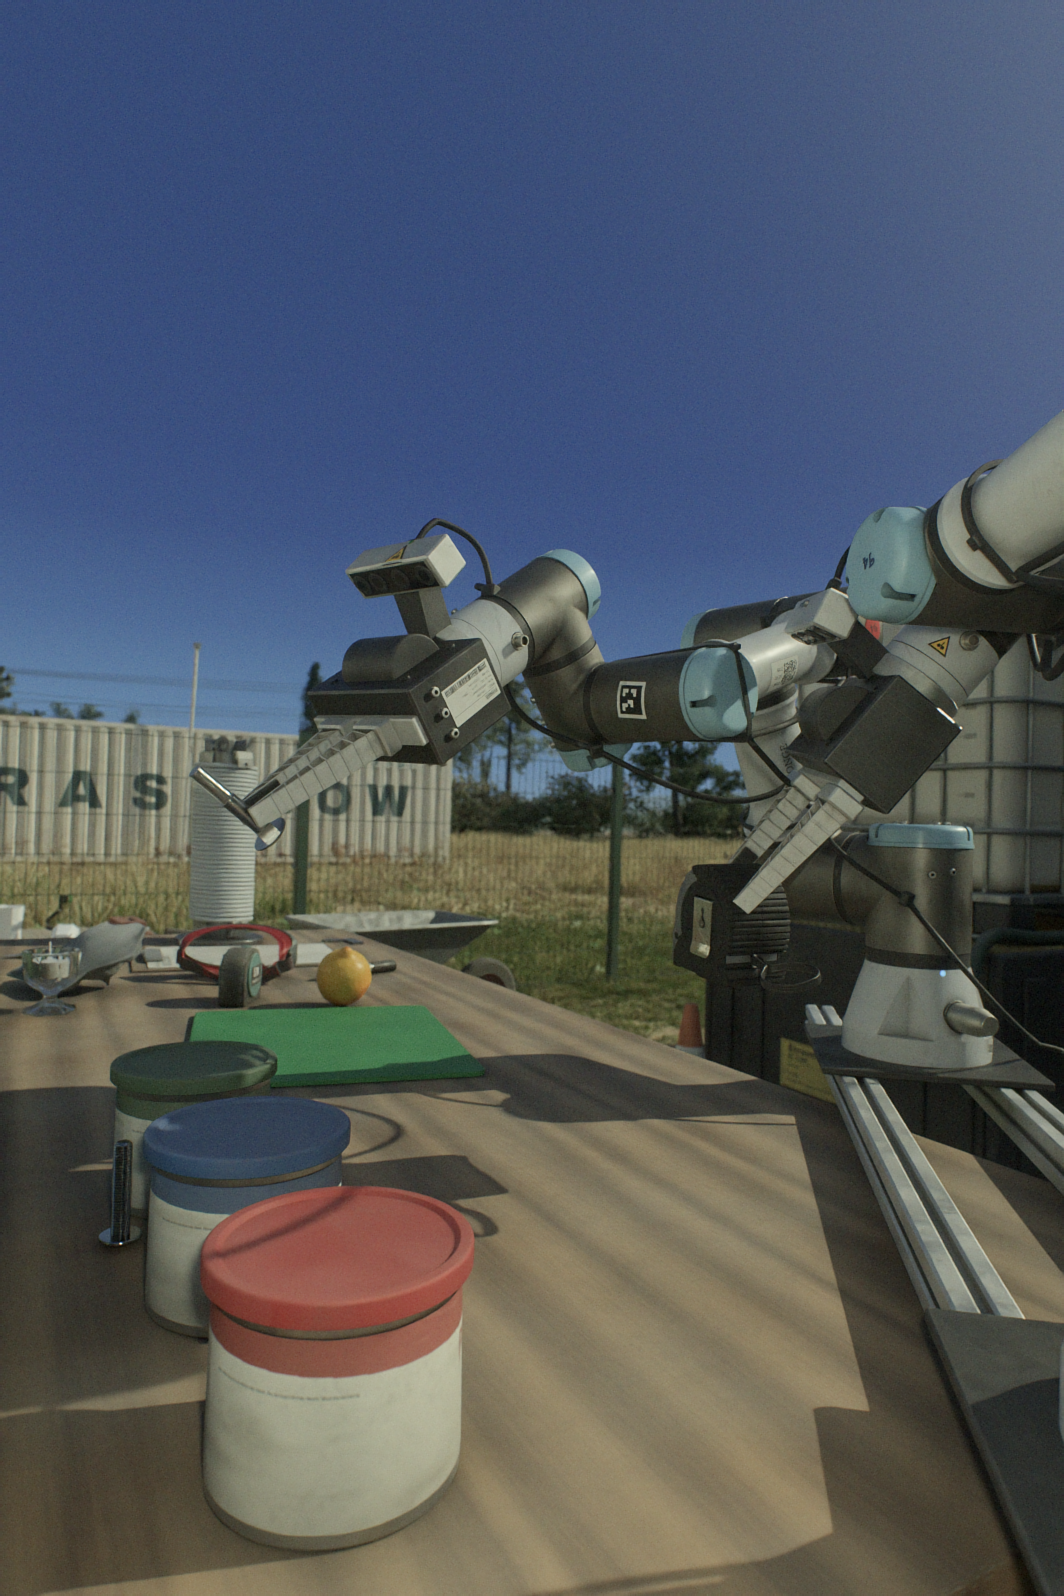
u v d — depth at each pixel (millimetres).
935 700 617
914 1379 412
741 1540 316
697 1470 350
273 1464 306
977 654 615
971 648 613
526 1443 362
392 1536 313
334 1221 368
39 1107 744
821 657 765
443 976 1409
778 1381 408
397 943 4377
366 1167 641
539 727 742
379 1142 690
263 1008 1143
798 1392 400
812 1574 302
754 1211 587
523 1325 447
